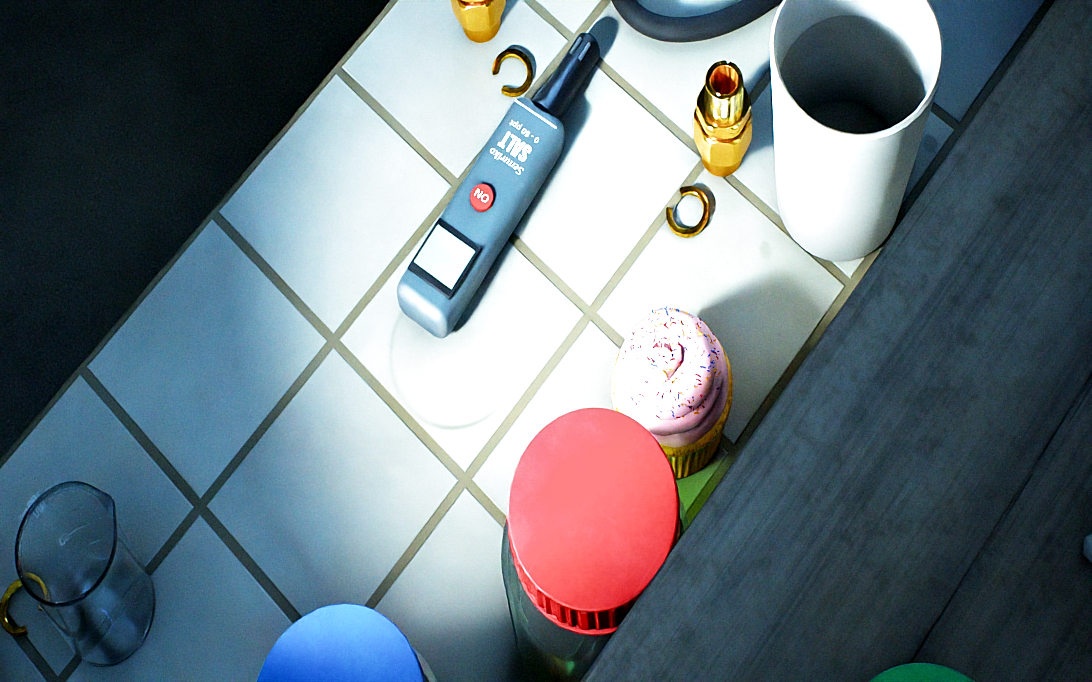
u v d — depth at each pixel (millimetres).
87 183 1967
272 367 871
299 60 2009
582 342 861
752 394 841
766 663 423
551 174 902
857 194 808
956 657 419
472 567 818
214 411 864
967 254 462
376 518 833
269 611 819
